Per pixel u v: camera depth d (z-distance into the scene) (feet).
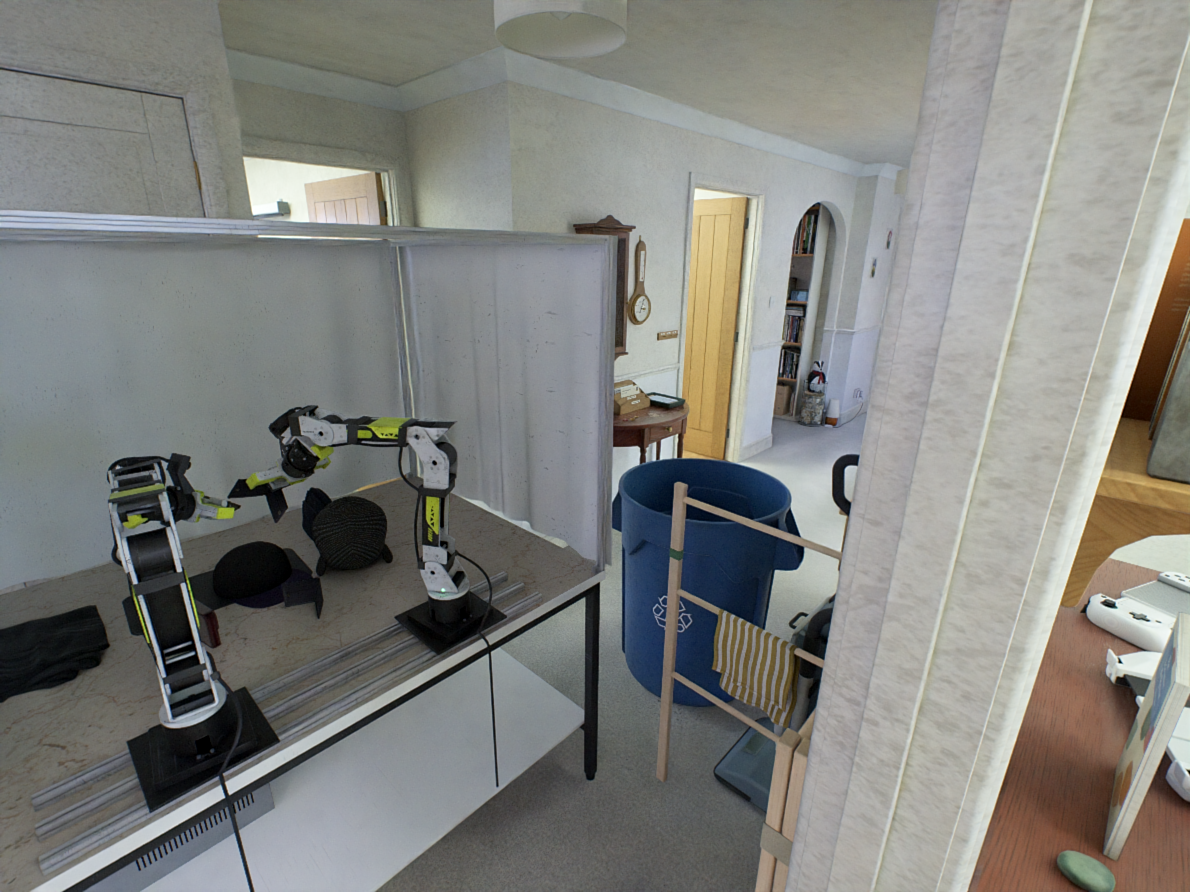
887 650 1.366
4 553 4.779
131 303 4.961
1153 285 0.989
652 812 5.593
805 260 18.270
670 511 7.962
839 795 1.598
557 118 8.350
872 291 17.992
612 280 4.453
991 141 1.019
